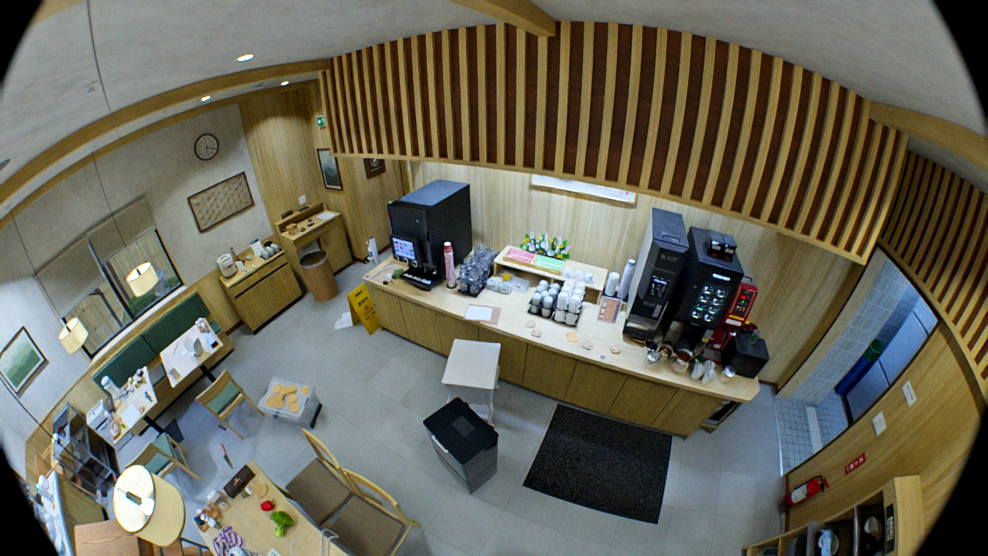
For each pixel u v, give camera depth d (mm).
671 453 2093
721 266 1652
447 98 1620
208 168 2582
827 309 1757
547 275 2732
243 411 2367
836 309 1659
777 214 1091
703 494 1686
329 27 954
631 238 2572
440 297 2780
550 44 1240
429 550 1553
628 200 2400
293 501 1716
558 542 1593
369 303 3459
